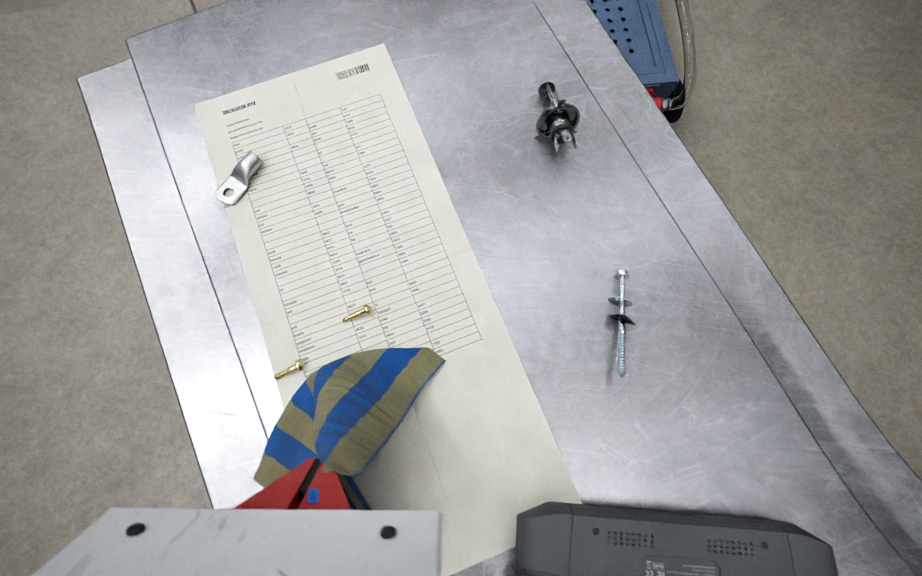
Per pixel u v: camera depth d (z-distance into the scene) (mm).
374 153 509
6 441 1260
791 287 1359
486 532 413
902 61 1551
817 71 1547
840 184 1442
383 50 543
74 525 1206
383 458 428
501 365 449
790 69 1550
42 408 1280
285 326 460
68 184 1452
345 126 518
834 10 1608
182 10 1621
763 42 1578
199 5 1626
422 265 476
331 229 486
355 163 506
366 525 201
